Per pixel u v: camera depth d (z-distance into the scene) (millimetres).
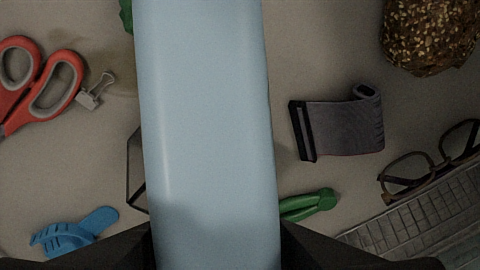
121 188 494
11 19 372
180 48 132
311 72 437
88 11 378
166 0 131
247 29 132
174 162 133
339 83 448
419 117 484
